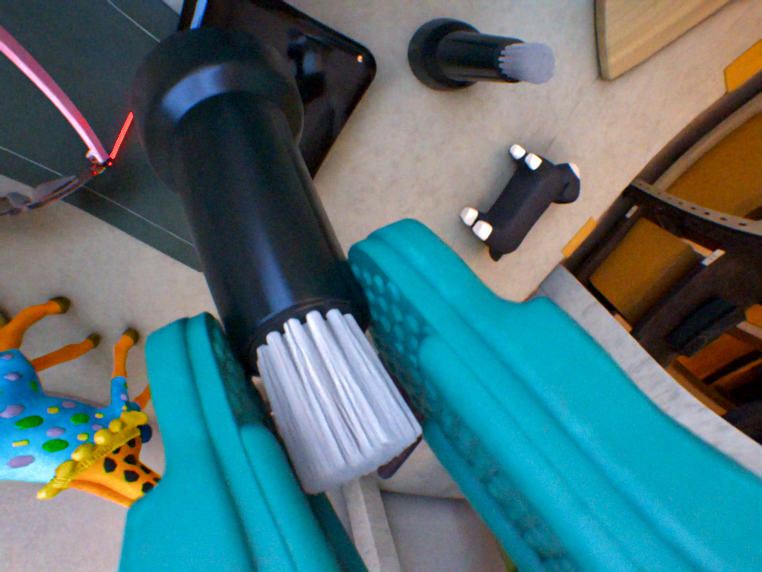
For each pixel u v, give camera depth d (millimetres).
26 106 189
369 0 198
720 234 1019
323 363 53
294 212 62
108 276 261
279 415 50
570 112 269
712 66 272
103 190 222
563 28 230
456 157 276
